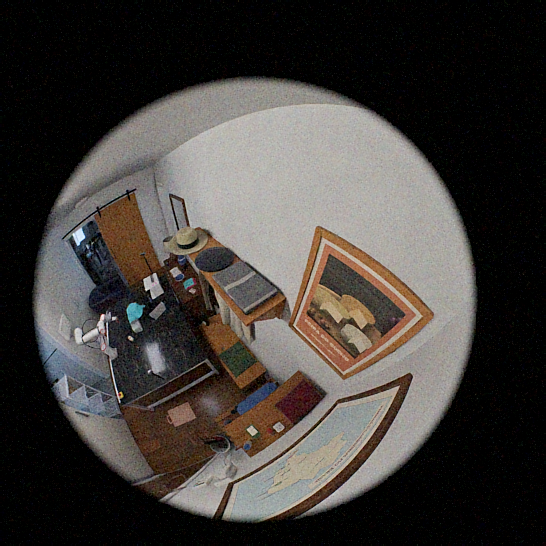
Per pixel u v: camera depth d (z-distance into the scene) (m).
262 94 0.135
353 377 0.595
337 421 0.386
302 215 0.450
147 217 2.703
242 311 0.708
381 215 0.252
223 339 2.045
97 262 3.425
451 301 0.155
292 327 0.815
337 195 0.318
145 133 0.237
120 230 2.369
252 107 0.225
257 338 1.478
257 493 0.196
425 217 0.155
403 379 0.233
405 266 0.256
